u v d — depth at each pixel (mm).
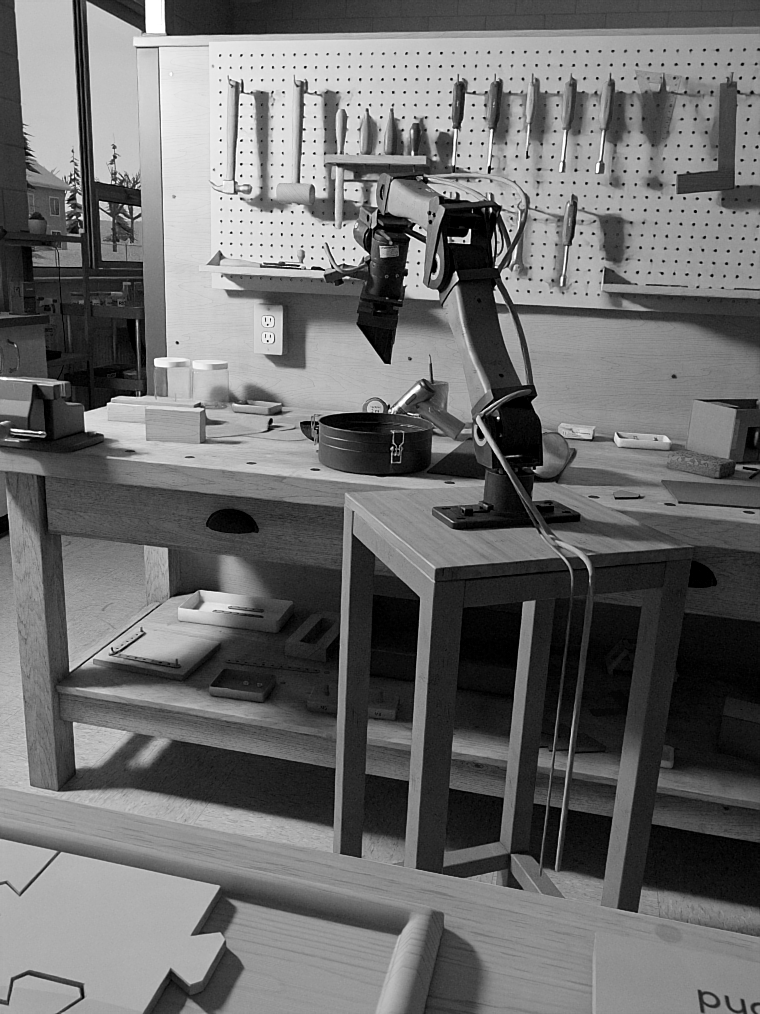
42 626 1742
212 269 1971
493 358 1162
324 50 1898
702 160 1807
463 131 1874
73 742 1885
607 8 5722
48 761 1831
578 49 1781
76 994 247
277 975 262
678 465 1637
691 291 1744
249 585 2329
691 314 1890
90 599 2877
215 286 2099
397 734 1660
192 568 2357
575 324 1953
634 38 1752
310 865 316
